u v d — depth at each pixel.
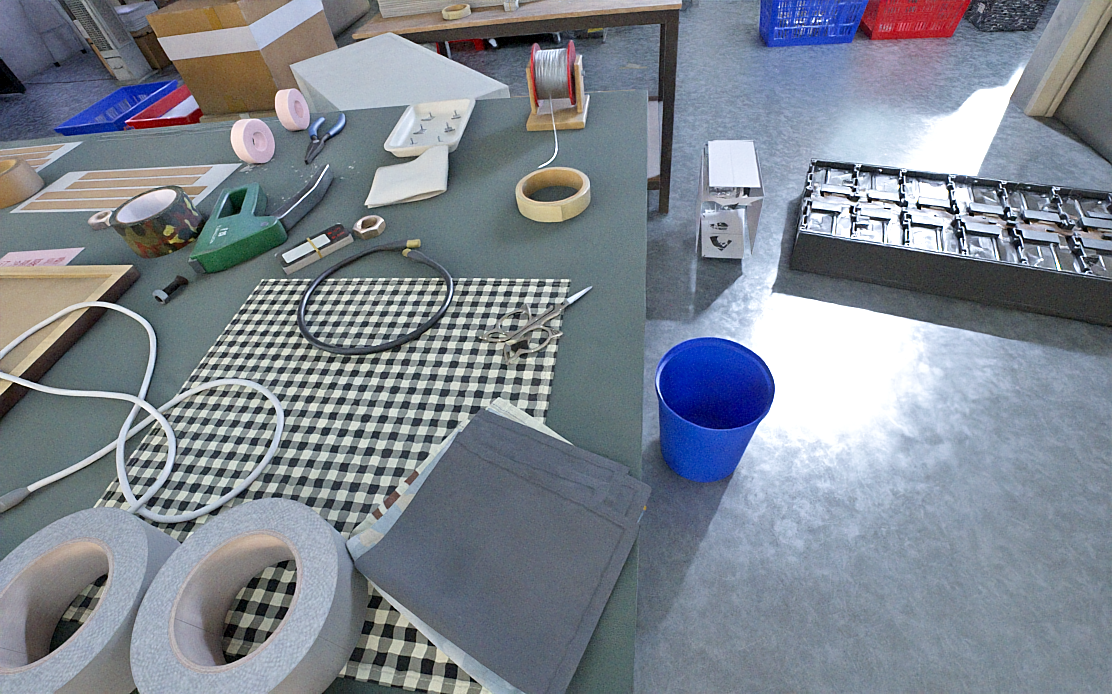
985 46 2.819
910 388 1.360
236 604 0.340
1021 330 1.442
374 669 0.304
